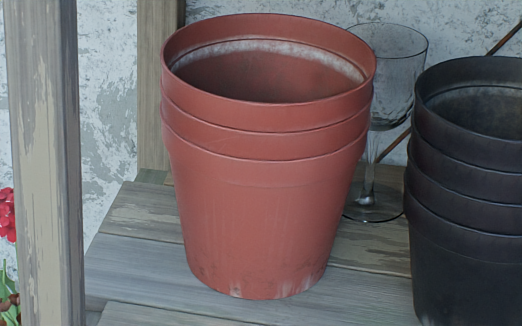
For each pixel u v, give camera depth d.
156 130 1.186
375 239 1.063
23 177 0.834
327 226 0.959
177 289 0.997
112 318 0.964
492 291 0.886
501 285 0.881
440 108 0.933
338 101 0.882
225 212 0.933
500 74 0.937
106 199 1.310
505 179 0.830
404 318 0.963
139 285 1.002
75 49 0.810
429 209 0.886
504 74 0.937
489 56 0.932
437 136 0.851
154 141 1.193
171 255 1.041
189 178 0.940
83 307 0.917
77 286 0.892
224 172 0.905
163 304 0.980
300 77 1.020
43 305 0.884
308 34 1.008
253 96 1.036
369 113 0.941
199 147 0.908
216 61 1.017
